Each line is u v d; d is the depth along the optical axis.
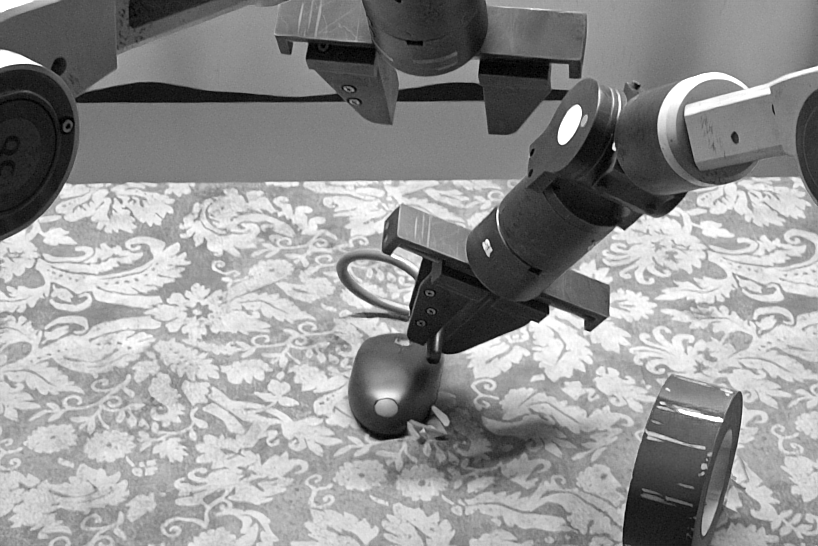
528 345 1.249
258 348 1.246
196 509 1.107
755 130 0.873
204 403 1.194
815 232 1.390
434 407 1.180
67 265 1.325
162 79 1.565
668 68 1.573
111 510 1.104
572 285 1.139
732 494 1.125
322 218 1.388
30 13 0.603
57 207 1.391
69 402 1.192
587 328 1.152
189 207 1.396
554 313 1.291
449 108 1.542
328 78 0.939
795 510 1.122
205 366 1.227
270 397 1.201
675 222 1.397
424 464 1.145
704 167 0.926
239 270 1.326
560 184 1.044
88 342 1.247
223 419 1.181
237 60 1.540
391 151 1.478
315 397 1.201
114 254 1.339
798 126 0.802
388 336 1.237
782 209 1.417
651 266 1.345
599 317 1.141
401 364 1.191
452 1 0.823
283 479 1.132
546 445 1.159
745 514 1.113
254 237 1.363
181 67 1.553
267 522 1.099
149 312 1.279
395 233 1.092
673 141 0.931
